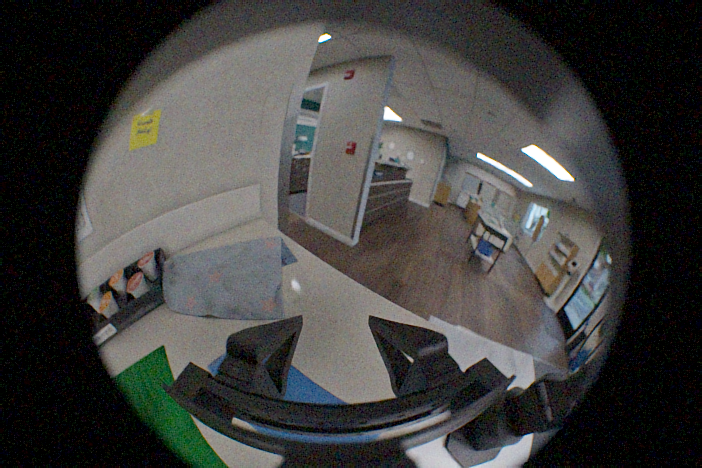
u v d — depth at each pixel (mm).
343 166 1696
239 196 329
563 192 1127
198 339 106
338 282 273
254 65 150
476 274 1965
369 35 507
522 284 1885
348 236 2014
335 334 188
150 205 120
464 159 5733
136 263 87
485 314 1277
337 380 132
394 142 4478
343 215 1943
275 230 374
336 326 199
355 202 1785
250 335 60
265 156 358
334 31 462
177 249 206
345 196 1830
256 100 232
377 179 2115
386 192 2592
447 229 3369
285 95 284
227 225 328
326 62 1064
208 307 149
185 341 91
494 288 1708
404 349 69
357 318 217
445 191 5208
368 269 1719
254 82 189
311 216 2271
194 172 203
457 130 2572
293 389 108
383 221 2928
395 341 79
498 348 228
